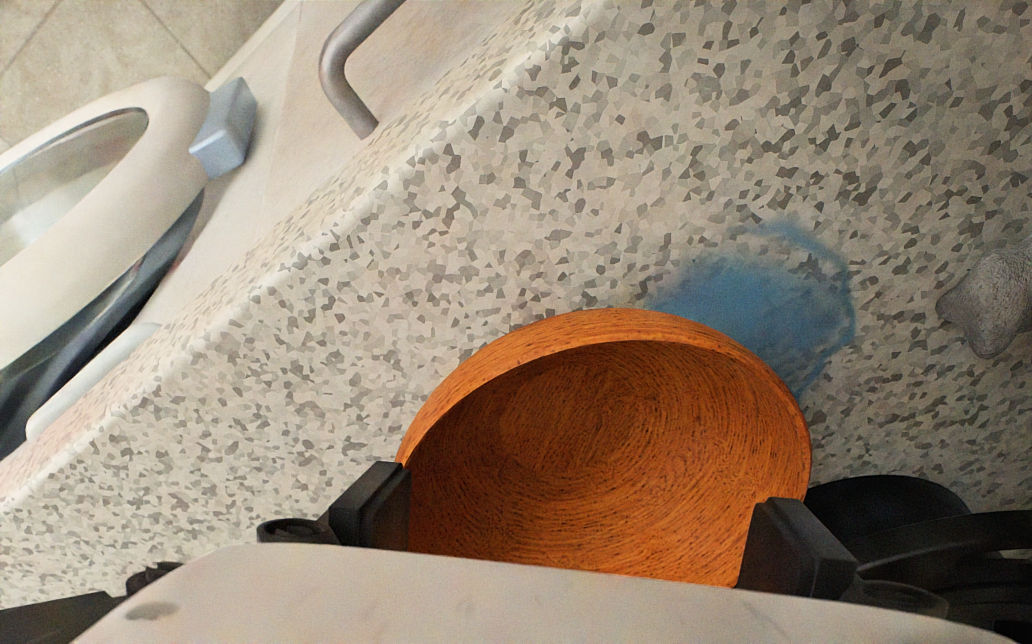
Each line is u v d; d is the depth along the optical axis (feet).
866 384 0.901
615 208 0.761
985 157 0.728
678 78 0.683
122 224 1.817
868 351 0.871
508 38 0.715
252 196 1.781
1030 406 0.922
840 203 0.758
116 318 3.005
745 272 0.804
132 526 1.058
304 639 0.239
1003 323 0.773
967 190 0.749
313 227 0.792
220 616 0.261
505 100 0.695
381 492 0.502
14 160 2.682
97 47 3.217
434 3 1.217
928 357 0.876
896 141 0.718
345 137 1.151
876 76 0.682
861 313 0.839
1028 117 0.704
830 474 0.994
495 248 0.789
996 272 0.751
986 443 0.960
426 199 0.755
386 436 0.953
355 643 0.235
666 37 0.661
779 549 0.456
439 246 0.787
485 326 0.849
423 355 0.874
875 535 0.795
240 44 3.209
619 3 0.644
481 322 0.846
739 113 0.702
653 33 0.659
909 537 0.779
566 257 0.795
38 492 1.015
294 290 0.820
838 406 0.922
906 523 0.935
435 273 0.807
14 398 2.888
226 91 2.128
